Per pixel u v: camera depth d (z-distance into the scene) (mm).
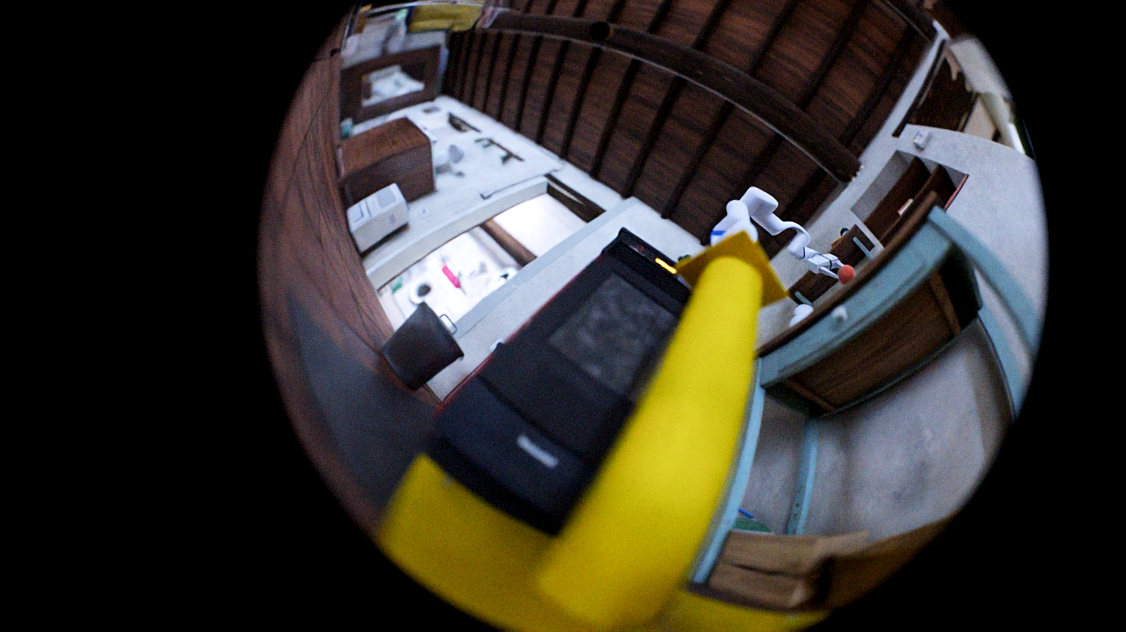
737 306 396
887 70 822
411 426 229
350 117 1011
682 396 261
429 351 486
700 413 239
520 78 2234
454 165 1788
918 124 740
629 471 189
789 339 666
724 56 1462
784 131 1474
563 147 2494
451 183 1629
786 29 1098
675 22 1402
